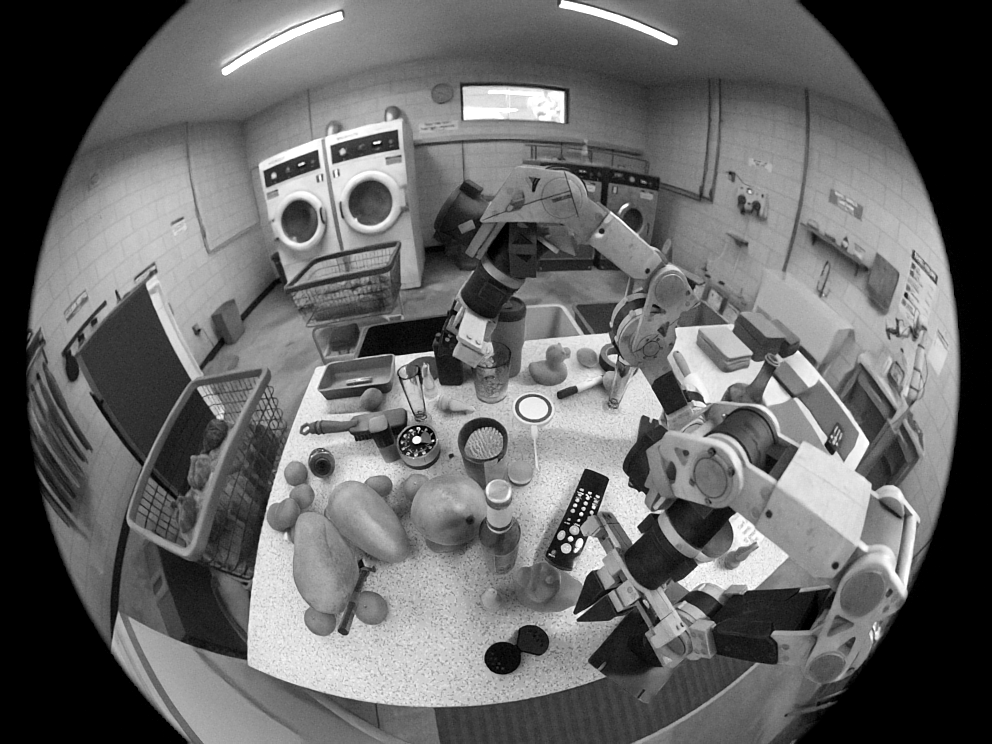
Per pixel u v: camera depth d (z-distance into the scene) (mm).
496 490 244
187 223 1706
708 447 152
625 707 547
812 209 1195
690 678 560
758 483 120
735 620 129
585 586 247
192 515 515
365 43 1514
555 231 286
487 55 2391
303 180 2164
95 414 580
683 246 3332
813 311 1205
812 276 1434
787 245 1657
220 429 786
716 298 2623
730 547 340
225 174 2163
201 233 1995
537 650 265
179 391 813
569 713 577
